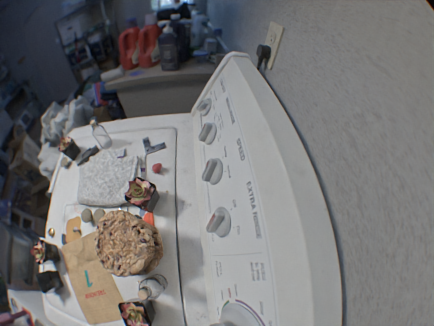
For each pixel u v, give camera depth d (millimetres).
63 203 290
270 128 184
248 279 165
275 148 171
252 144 209
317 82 176
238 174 226
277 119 194
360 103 111
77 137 405
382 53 56
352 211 135
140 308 173
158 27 547
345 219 145
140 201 268
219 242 239
